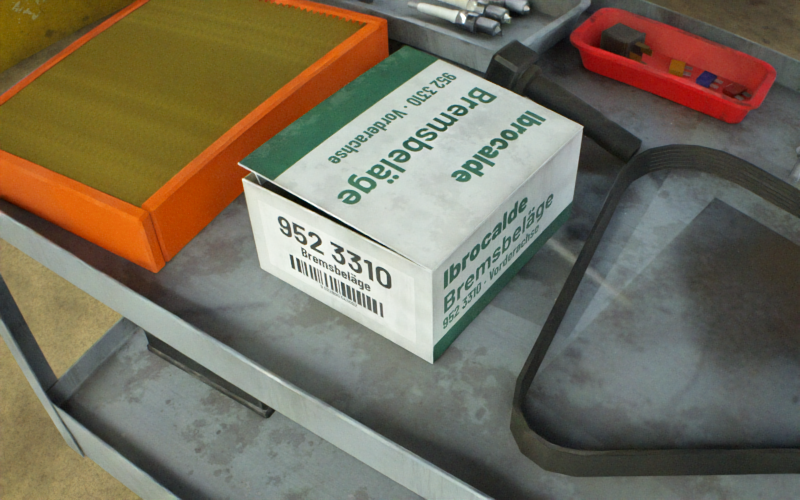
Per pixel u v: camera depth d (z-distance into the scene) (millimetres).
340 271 455
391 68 492
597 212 540
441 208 428
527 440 423
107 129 524
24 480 1020
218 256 514
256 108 528
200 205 512
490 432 443
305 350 472
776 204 550
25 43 1609
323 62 560
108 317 1179
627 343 478
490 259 460
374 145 451
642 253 519
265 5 621
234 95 545
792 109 624
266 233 474
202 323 483
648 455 412
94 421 837
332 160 443
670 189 556
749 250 525
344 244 434
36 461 1037
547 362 469
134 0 1759
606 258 516
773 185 541
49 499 1006
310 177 434
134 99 548
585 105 556
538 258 515
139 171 498
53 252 488
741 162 547
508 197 437
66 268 494
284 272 494
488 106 477
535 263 512
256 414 844
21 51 1615
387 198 429
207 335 439
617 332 482
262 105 529
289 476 805
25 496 1007
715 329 485
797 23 1741
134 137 520
